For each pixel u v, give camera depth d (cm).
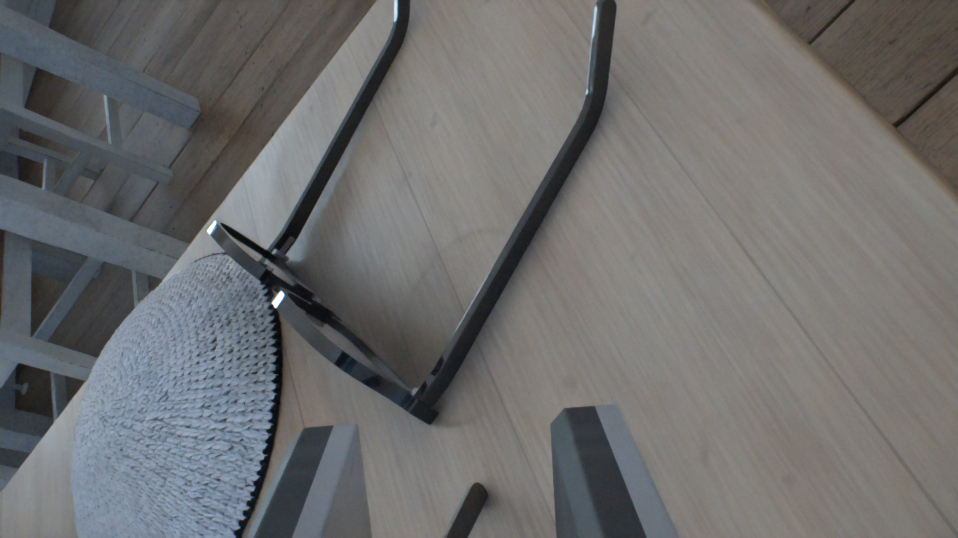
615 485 10.3
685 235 26.6
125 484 39.2
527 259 30.8
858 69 112.1
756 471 22.9
